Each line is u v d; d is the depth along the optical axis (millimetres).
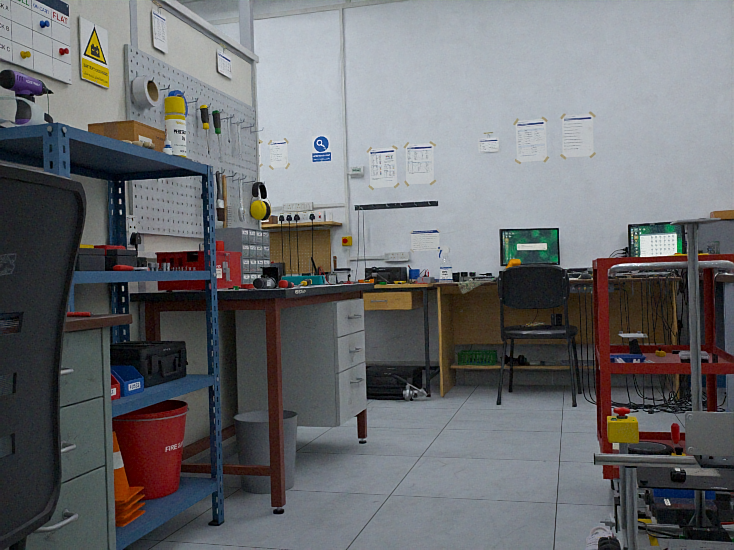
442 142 5565
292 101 5870
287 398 3313
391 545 2294
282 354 3317
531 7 5385
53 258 972
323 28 5796
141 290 2819
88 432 1581
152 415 2295
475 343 5427
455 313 5462
